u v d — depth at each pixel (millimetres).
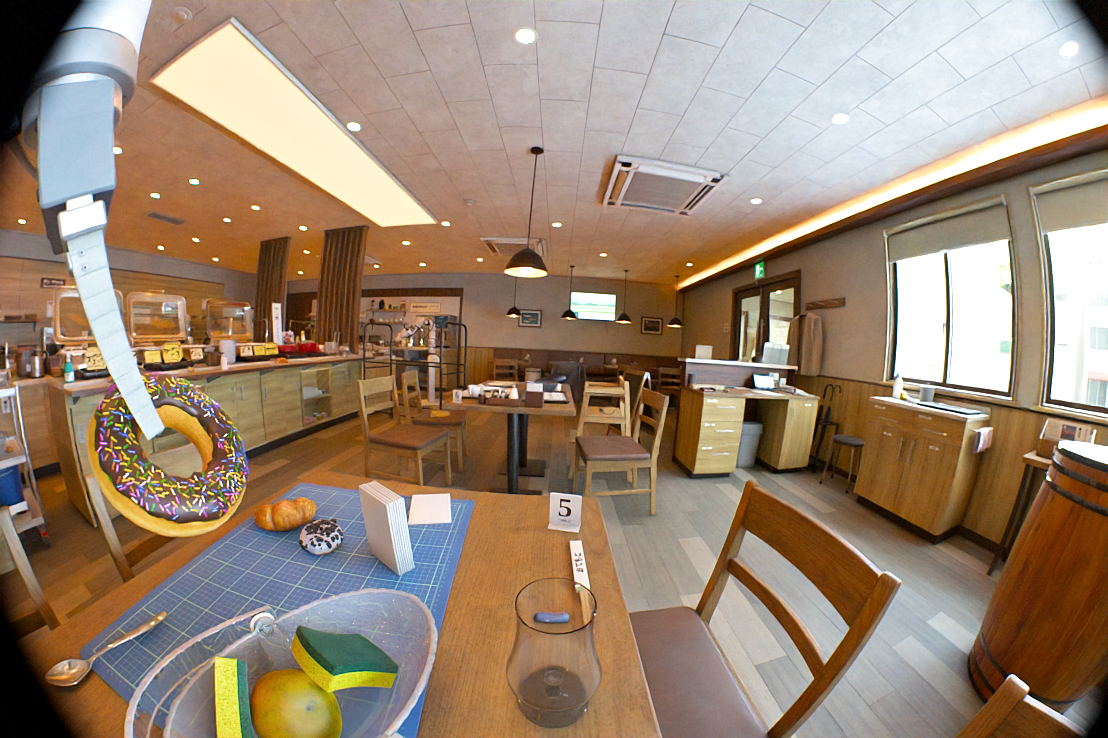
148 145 715
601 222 3619
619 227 3742
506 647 293
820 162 1680
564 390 2480
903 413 1538
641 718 205
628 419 2447
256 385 2000
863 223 2120
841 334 2581
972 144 778
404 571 390
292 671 135
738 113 1440
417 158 2107
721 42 943
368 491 395
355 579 349
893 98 849
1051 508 279
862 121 1126
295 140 1461
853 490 2113
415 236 4099
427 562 426
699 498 2200
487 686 235
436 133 1804
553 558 483
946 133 843
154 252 2391
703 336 5969
